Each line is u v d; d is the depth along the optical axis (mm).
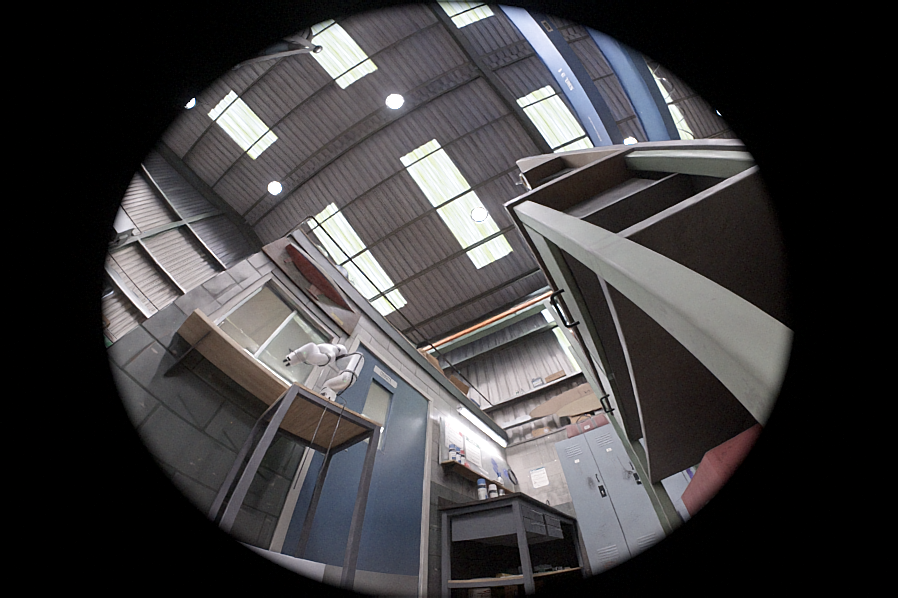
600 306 533
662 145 408
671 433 480
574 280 517
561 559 1979
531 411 4032
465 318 7698
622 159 511
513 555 2090
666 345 326
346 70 4848
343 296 2308
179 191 5137
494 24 4320
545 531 1601
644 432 466
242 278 1511
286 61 4369
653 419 434
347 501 1245
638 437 870
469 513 1814
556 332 5551
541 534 1530
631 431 835
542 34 2828
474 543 1805
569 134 5646
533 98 5392
